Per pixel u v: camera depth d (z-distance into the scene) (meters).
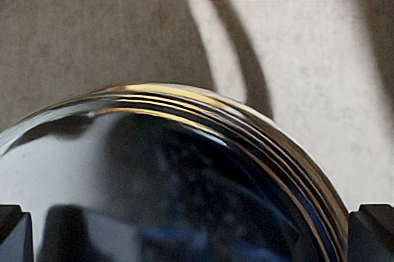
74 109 0.149
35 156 0.146
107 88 0.162
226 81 0.220
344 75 0.214
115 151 0.143
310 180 0.151
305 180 0.145
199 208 0.139
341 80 0.214
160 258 0.139
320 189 0.151
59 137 0.146
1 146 0.151
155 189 0.140
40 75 0.231
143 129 0.143
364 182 0.212
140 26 0.225
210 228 0.138
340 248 0.141
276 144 0.152
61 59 0.229
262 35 0.218
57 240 0.143
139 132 0.143
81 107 0.149
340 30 0.214
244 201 0.138
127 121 0.144
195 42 0.222
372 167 0.212
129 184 0.141
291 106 0.217
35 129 0.149
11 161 0.148
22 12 0.232
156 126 0.143
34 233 0.144
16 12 0.233
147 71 0.224
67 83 0.229
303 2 0.217
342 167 0.214
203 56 0.222
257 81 0.219
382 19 0.212
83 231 0.142
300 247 0.137
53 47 0.230
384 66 0.212
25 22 0.232
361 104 0.213
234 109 0.157
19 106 0.232
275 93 0.218
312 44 0.216
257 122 0.156
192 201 0.139
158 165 0.141
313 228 0.139
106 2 0.227
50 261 0.143
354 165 0.213
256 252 0.137
